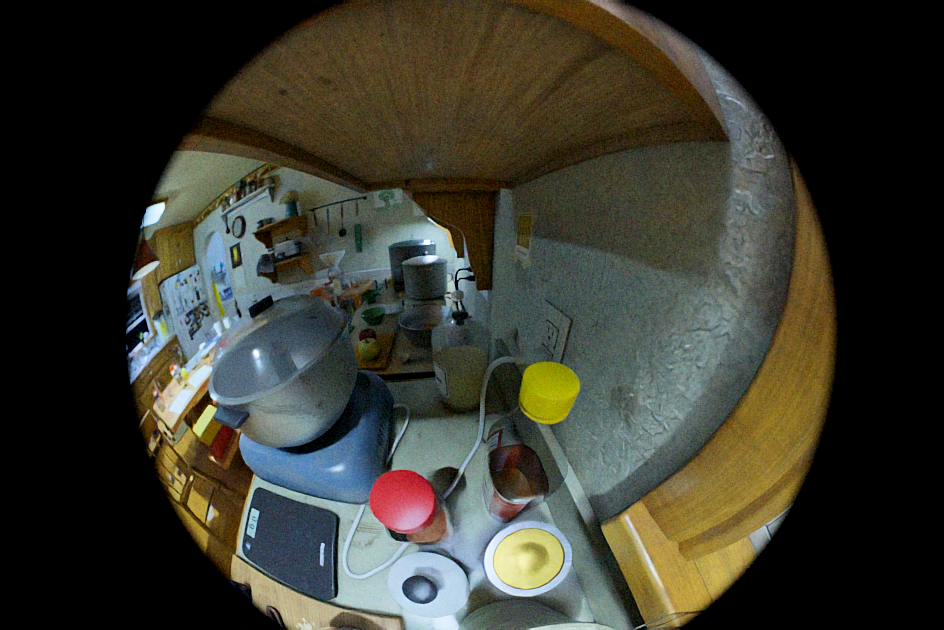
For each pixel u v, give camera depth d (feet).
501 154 0.639
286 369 0.674
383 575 0.376
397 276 4.139
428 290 3.219
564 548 0.361
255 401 0.355
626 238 0.428
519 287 1.246
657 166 0.252
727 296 0.181
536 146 0.521
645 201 0.330
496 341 1.670
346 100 0.170
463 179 1.045
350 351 0.842
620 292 0.487
